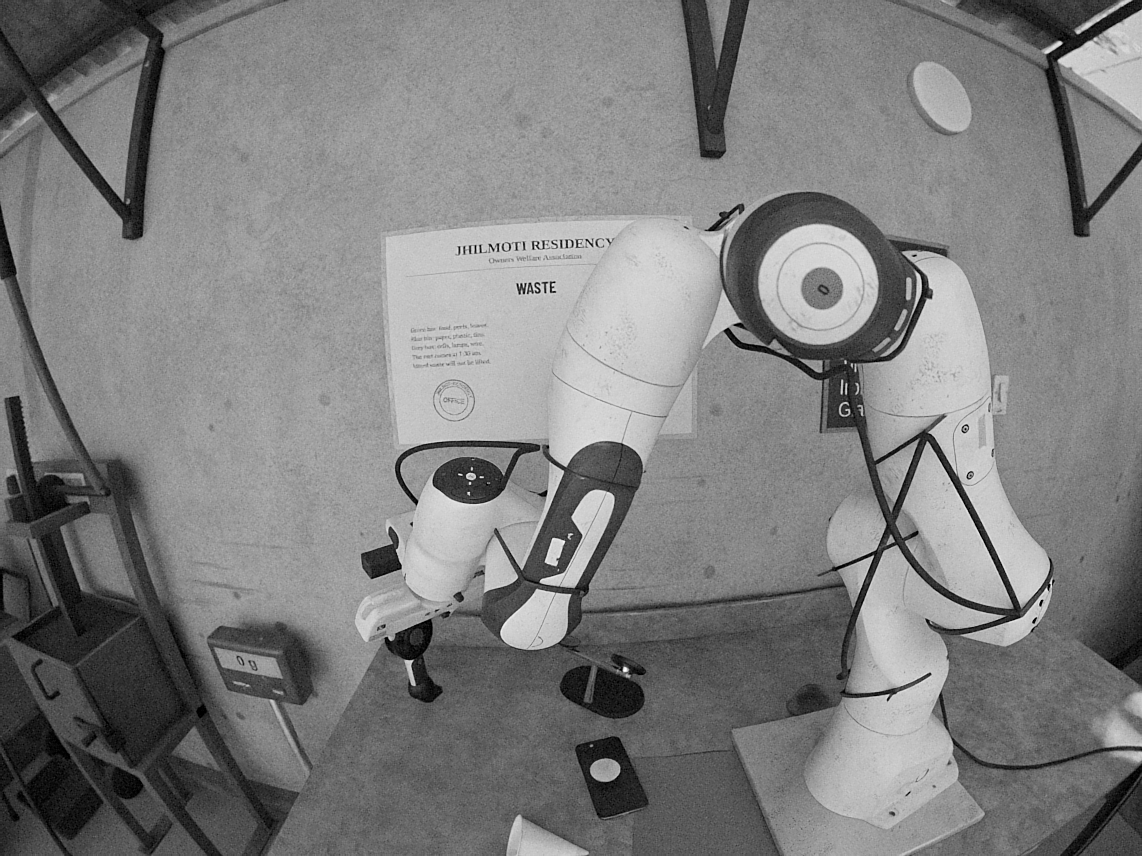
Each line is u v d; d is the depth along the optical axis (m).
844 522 0.433
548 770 0.539
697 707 0.644
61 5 0.343
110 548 0.841
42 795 0.679
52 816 0.642
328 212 0.697
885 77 0.631
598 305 0.328
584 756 0.556
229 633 0.787
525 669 0.764
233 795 1.042
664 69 0.647
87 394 0.756
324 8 0.599
